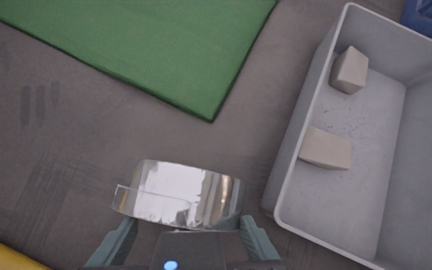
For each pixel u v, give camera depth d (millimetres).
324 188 323
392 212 312
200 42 332
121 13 358
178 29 335
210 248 98
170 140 316
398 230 292
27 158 284
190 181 175
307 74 375
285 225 218
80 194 281
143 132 314
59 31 337
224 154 321
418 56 345
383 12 450
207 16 346
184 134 322
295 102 362
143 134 313
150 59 321
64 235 266
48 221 268
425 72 363
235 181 199
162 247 96
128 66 322
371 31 341
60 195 278
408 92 388
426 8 404
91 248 266
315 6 429
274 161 329
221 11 354
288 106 358
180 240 102
